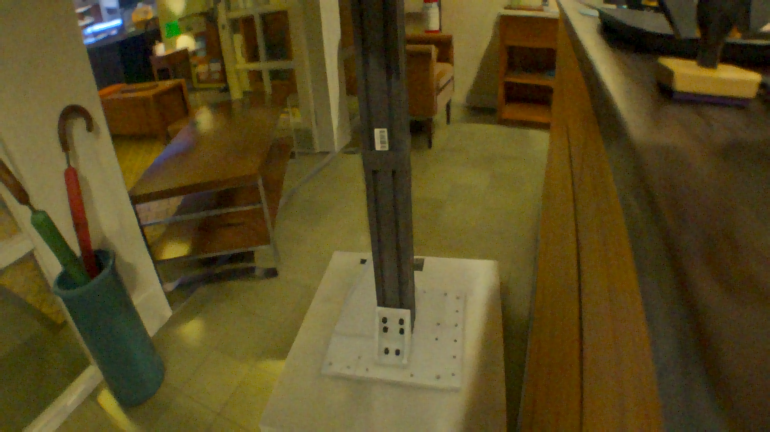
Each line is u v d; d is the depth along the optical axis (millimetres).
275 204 1851
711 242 96
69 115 994
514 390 1154
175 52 4750
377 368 660
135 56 5915
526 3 2848
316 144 2721
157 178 1510
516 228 1853
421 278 858
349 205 2136
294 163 2655
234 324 1460
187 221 1788
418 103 2529
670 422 79
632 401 170
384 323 673
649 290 112
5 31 808
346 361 676
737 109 195
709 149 148
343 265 913
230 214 1808
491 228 1868
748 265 87
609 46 357
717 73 194
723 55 308
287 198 2251
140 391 1124
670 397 82
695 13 195
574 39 468
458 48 3227
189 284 1671
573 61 724
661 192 120
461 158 2528
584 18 579
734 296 79
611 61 294
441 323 734
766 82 217
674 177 128
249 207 1509
